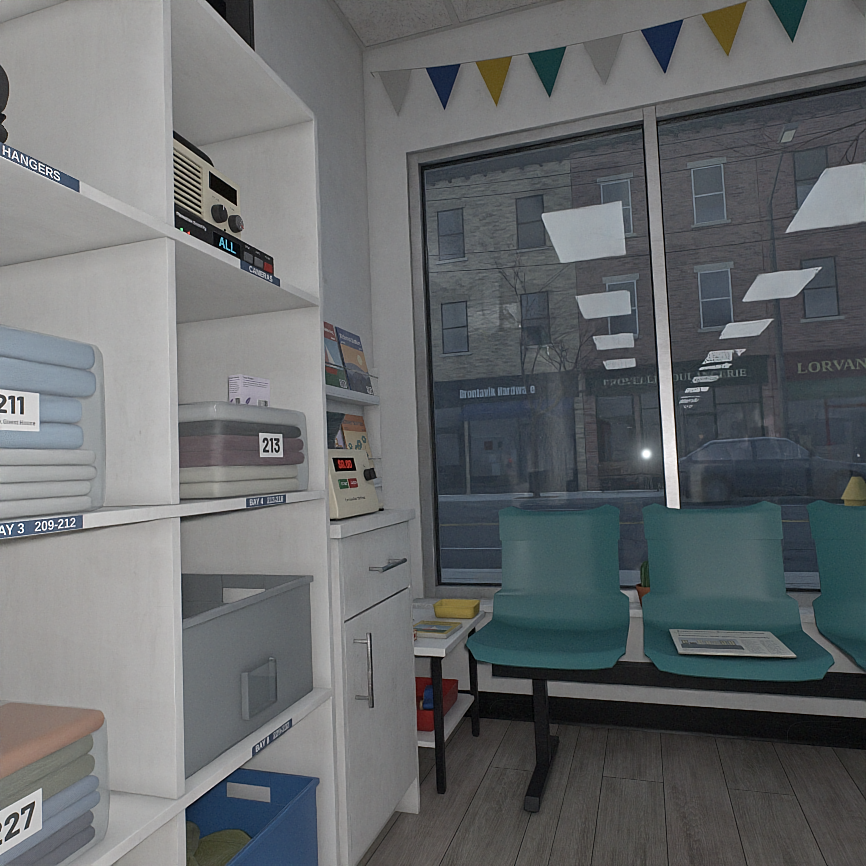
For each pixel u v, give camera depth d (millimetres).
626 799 1843
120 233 942
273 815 1361
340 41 2550
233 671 1097
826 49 2211
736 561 2080
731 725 2214
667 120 2414
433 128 2648
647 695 2304
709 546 2115
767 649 1733
